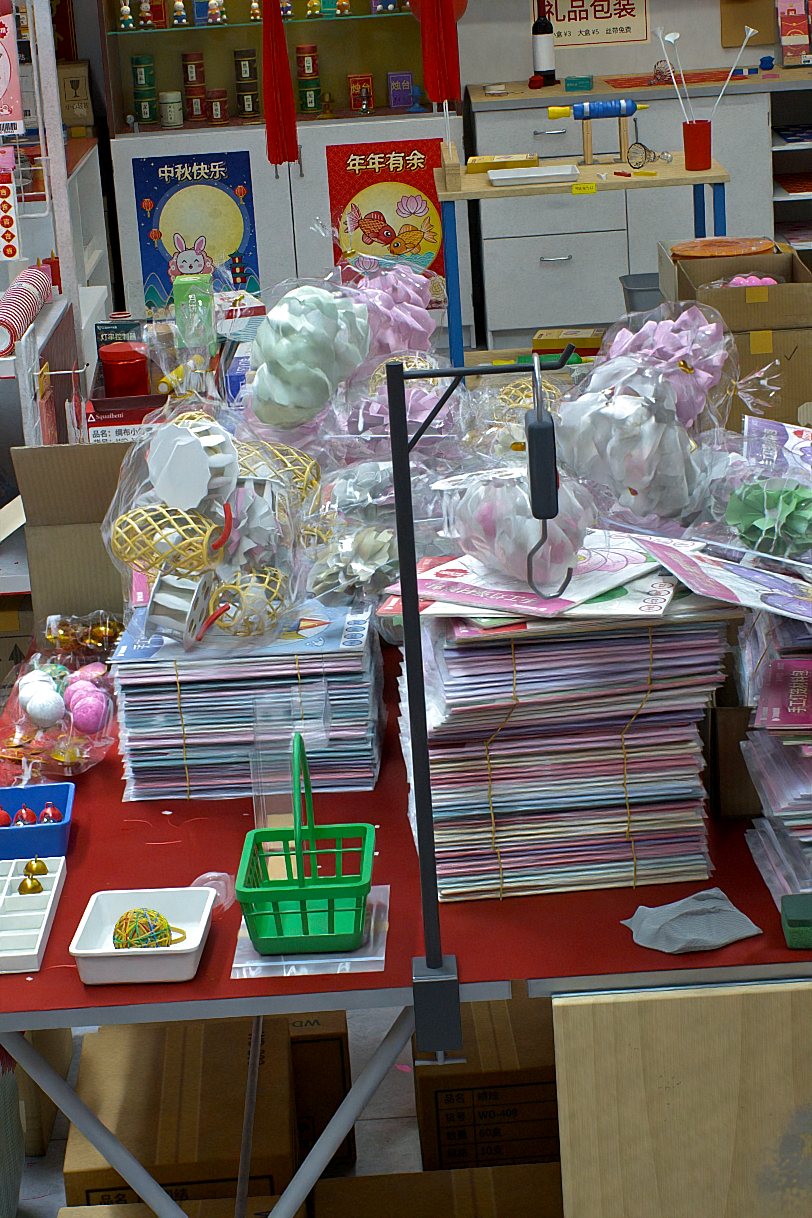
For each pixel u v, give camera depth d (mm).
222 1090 3564
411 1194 3451
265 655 3143
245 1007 2651
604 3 9718
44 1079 2769
